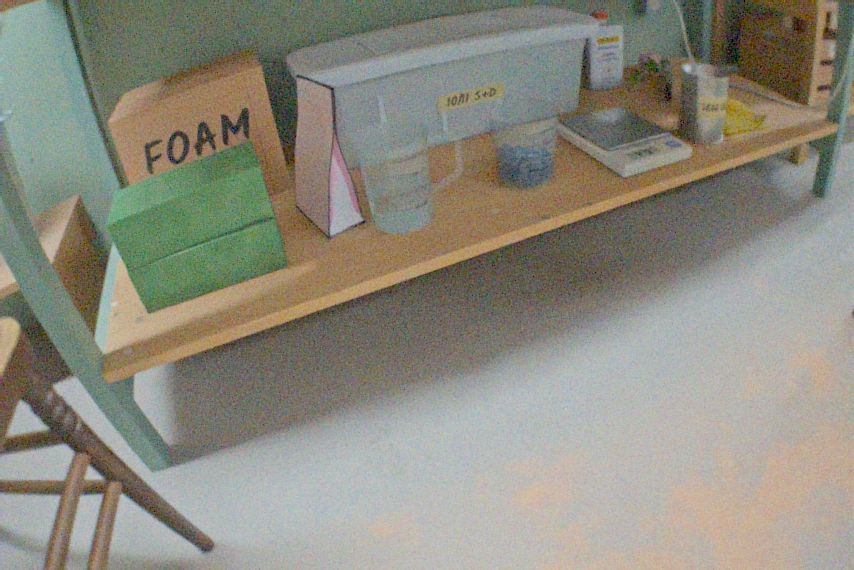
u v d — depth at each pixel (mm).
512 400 800
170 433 800
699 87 871
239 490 708
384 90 899
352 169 980
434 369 868
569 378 819
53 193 960
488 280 1031
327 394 848
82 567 580
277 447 769
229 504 689
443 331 935
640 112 1073
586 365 835
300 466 739
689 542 566
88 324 894
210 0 907
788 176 1233
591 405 771
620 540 591
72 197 967
